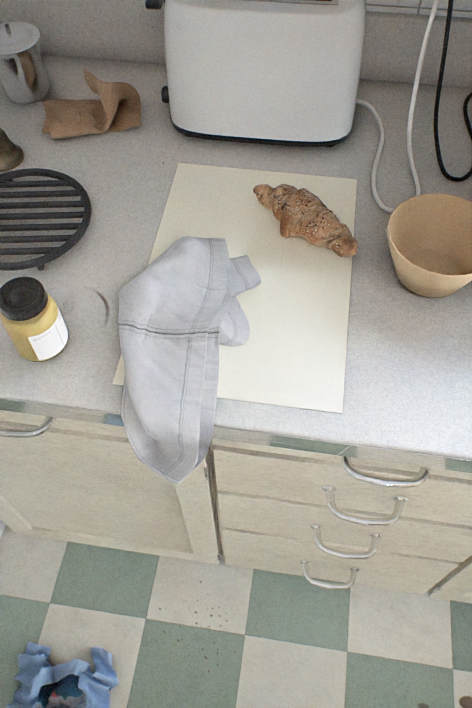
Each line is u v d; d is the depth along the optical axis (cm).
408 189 82.8
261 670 132.2
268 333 70.1
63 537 135.2
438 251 76.4
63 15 94.9
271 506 96.4
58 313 65.6
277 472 84.1
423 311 71.7
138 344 67.2
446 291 70.1
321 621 137.4
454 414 64.3
